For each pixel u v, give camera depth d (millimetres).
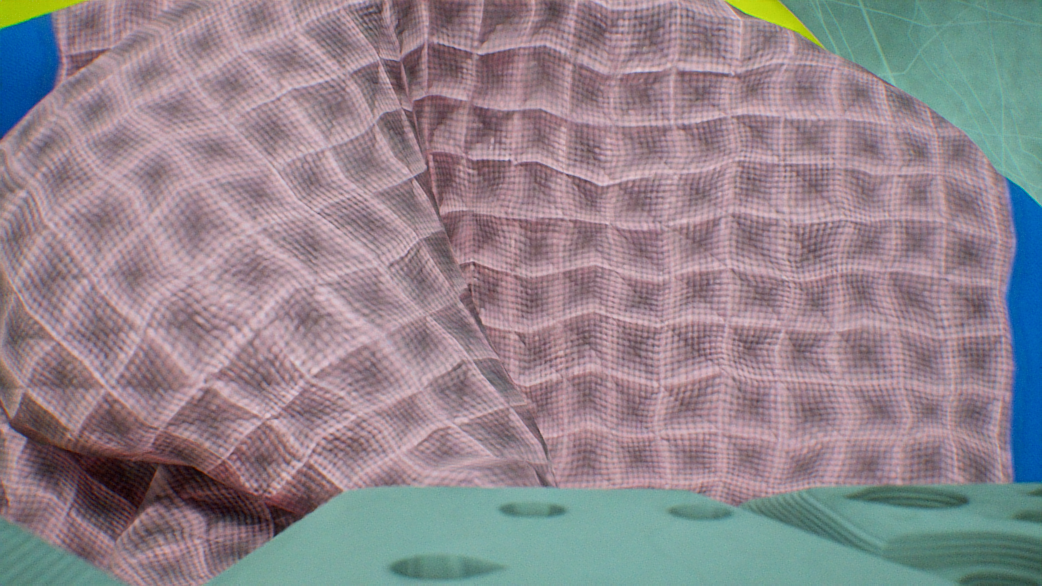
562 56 175
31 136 148
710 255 180
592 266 181
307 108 148
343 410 136
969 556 63
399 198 150
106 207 139
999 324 176
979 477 168
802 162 179
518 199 180
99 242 137
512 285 180
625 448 177
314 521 73
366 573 55
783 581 55
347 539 62
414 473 134
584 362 180
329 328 135
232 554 147
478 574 57
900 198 178
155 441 138
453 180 175
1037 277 178
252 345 134
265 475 138
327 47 152
